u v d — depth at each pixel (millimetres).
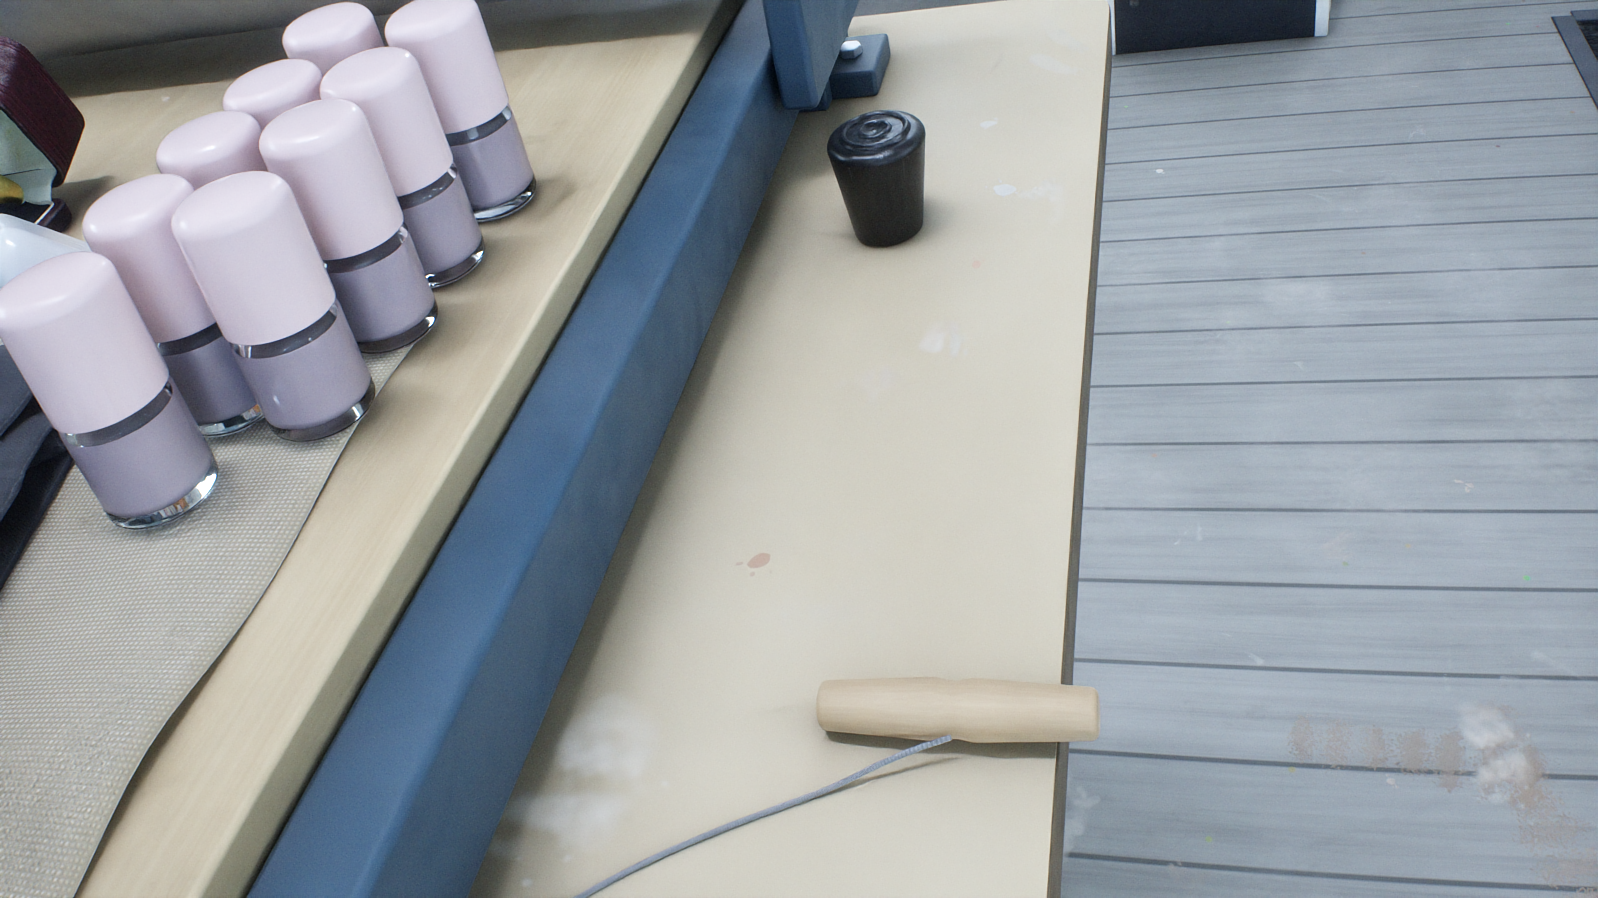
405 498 338
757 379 451
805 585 371
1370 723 1115
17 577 344
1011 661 336
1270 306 1568
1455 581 1209
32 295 308
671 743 338
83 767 281
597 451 366
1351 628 1193
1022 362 428
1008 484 386
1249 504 1333
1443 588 1205
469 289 413
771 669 350
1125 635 1238
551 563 339
